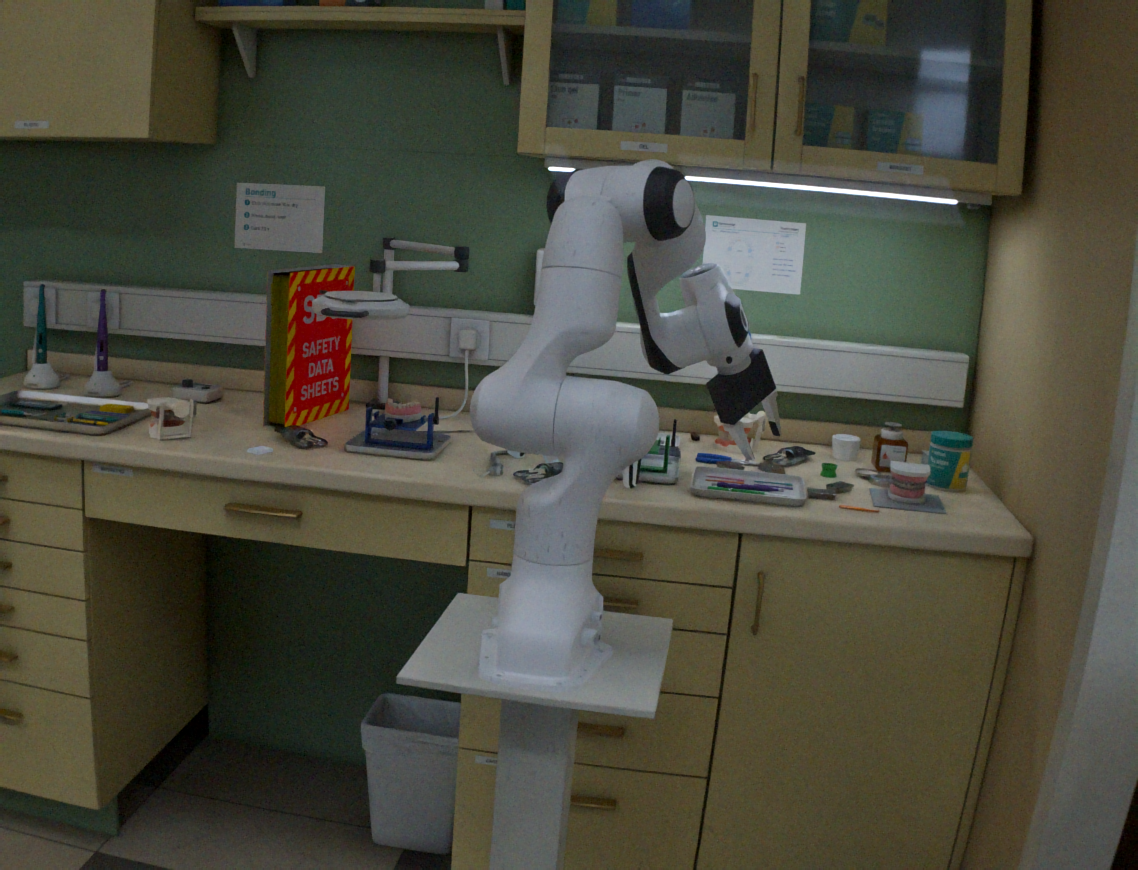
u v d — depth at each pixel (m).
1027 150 2.040
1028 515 1.877
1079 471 1.630
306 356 2.334
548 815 1.632
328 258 2.589
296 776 2.694
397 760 2.357
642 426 1.511
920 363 2.333
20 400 2.399
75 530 2.159
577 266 1.539
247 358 2.664
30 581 2.199
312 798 2.598
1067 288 1.760
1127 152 1.491
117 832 2.356
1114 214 1.544
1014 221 2.119
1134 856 1.866
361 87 2.510
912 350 2.339
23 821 2.360
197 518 2.105
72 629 2.199
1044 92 1.929
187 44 2.384
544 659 1.507
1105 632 1.468
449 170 2.506
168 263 2.661
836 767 1.963
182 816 2.466
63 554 2.173
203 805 2.522
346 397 2.511
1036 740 1.660
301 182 2.571
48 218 2.701
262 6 2.365
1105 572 1.456
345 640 2.724
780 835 2.003
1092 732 1.493
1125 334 1.476
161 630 2.532
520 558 1.587
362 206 2.555
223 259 2.635
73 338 2.740
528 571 1.574
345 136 2.535
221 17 2.384
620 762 2.034
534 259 2.505
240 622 2.768
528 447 1.562
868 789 1.959
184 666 2.670
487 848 2.113
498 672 1.524
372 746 2.354
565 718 1.600
